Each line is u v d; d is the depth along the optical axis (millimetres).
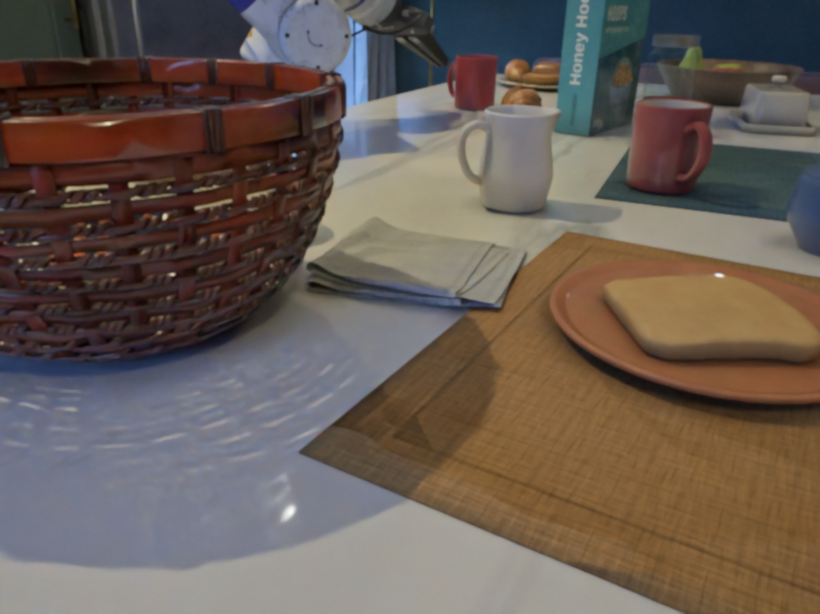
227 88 536
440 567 262
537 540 274
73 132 275
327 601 247
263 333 440
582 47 1042
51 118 277
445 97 1478
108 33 1896
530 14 3944
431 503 293
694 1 3552
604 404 365
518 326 450
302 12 876
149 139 289
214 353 415
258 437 337
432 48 1224
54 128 273
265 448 329
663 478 310
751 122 1152
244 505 292
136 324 347
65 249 302
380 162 894
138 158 291
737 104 1421
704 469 316
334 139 397
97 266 314
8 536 273
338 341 432
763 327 396
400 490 300
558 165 896
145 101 543
